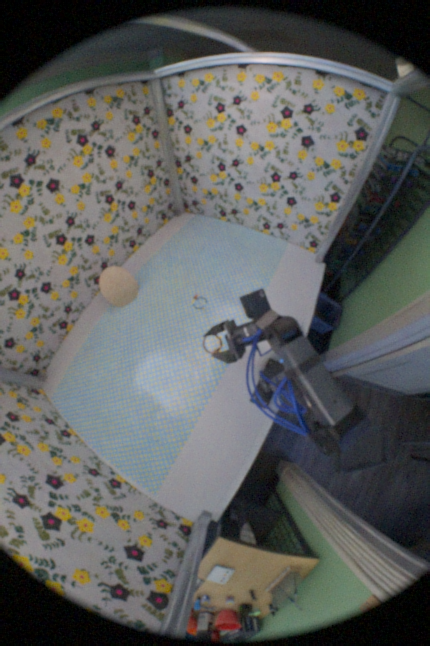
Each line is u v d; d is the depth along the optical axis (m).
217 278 0.832
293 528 0.534
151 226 0.945
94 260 0.703
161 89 0.370
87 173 0.441
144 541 0.238
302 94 0.289
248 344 0.432
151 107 0.437
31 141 0.178
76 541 0.129
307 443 1.252
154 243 0.958
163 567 0.176
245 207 0.882
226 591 0.226
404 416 1.256
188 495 0.452
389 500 0.873
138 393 0.607
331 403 0.253
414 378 0.893
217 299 0.782
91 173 0.456
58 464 0.310
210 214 1.035
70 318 0.695
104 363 0.653
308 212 0.732
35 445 0.297
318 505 0.546
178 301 0.779
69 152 0.323
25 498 0.130
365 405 1.356
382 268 0.998
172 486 0.464
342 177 0.505
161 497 0.442
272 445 1.261
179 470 0.493
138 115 0.427
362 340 0.976
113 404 0.583
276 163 0.592
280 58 0.175
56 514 0.160
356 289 1.365
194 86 0.355
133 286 0.762
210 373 0.646
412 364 0.762
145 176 0.698
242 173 0.704
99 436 0.523
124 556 0.162
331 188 0.572
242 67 0.249
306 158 0.514
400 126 0.672
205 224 1.025
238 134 0.529
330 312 1.691
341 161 0.452
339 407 0.246
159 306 0.768
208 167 0.737
